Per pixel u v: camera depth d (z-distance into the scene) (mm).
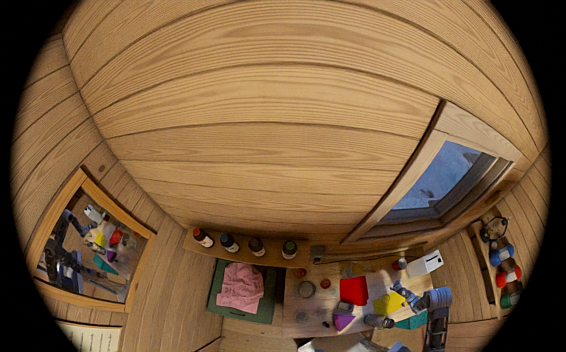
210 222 586
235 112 223
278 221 498
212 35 134
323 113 213
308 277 791
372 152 255
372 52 135
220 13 112
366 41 126
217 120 235
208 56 156
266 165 306
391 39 114
